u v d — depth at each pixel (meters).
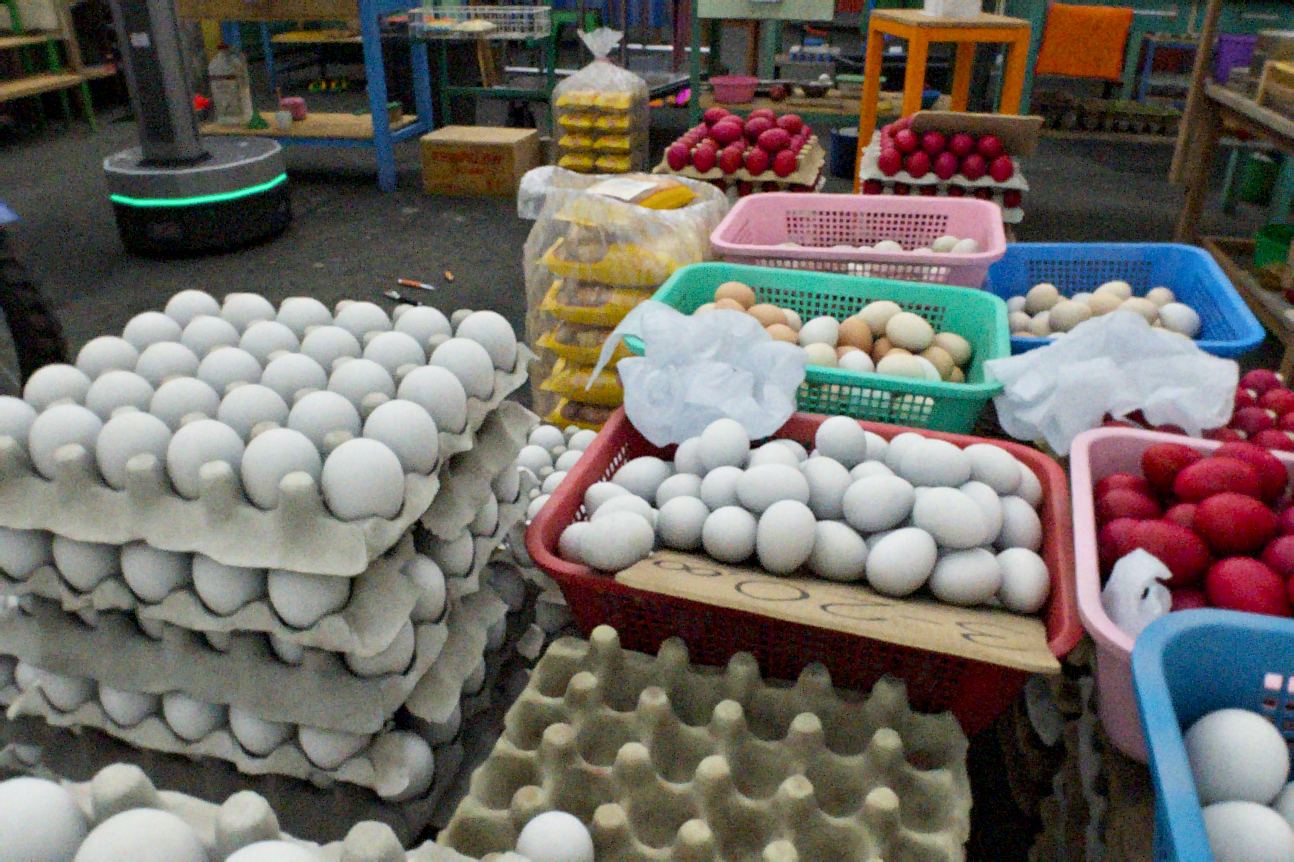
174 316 0.704
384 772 0.564
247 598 0.520
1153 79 4.755
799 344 1.114
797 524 0.690
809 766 0.571
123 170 2.635
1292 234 2.259
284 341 0.651
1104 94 5.049
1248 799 0.405
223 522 0.503
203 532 0.503
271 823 0.308
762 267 1.261
